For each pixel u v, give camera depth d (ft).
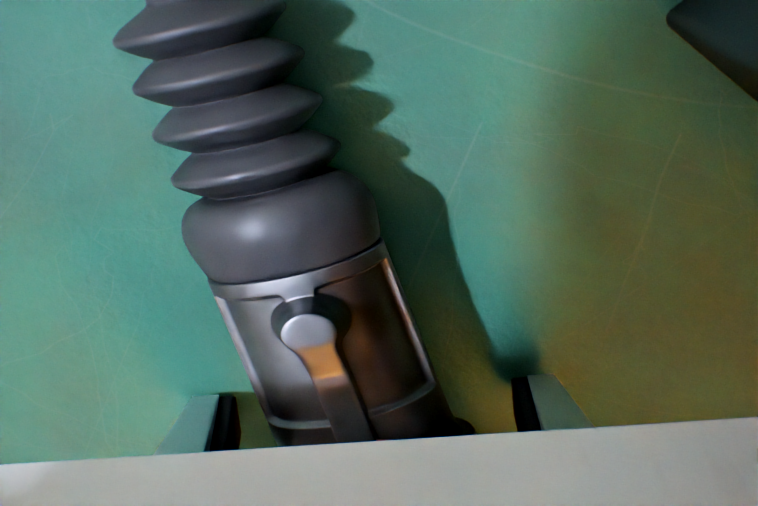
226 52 0.654
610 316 0.750
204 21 0.642
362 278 0.682
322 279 0.669
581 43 0.712
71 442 0.761
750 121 0.725
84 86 0.712
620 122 0.723
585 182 0.731
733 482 0.469
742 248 0.742
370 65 0.713
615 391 0.761
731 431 0.500
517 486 0.475
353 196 0.675
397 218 0.733
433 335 0.750
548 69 0.715
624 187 0.732
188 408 0.729
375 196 0.730
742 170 0.731
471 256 0.739
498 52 0.712
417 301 0.745
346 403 0.674
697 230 0.739
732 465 0.479
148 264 0.737
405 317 0.700
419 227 0.735
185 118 0.663
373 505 0.469
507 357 0.754
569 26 0.710
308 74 0.713
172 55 0.657
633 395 0.762
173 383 0.754
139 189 0.726
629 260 0.742
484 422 0.764
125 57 0.709
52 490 0.492
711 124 0.724
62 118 0.716
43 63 0.709
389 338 0.690
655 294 0.747
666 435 0.501
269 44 0.663
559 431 0.508
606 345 0.754
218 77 0.647
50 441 0.761
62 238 0.732
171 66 0.657
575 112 0.721
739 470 0.475
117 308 0.742
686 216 0.737
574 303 0.747
